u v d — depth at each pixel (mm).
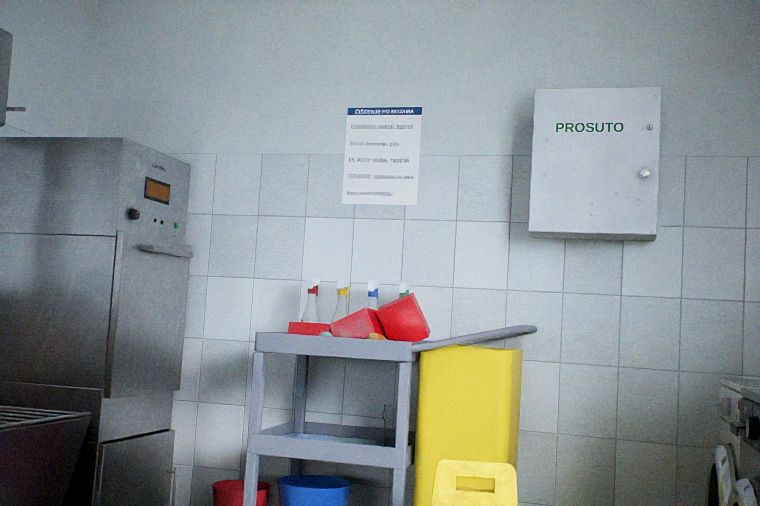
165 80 3624
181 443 3449
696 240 3016
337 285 3107
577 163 2950
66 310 3015
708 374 2966
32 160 3107
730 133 3024
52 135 3471
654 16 3128
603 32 3170
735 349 2952
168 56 3630
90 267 3007
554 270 3132
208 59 3580
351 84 3406
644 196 2883
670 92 3089
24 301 3062
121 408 3067
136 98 3652
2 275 3095
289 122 3460
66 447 2725
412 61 3350
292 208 3419
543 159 2982
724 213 3001
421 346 2717
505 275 3176
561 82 3192
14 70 3245
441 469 2265
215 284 3475
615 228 2898
